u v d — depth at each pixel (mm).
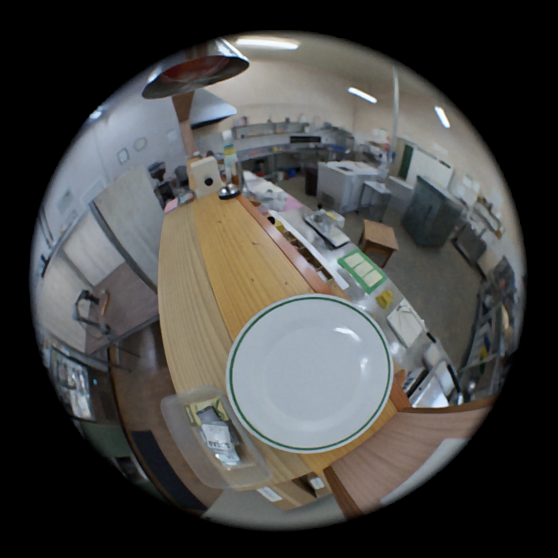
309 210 1330
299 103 2471
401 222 2612
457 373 881
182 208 557
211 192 598
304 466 117
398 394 167
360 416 132
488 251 1277
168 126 1705
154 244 905
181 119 1048
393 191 2799
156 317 934
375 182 2322
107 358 1243
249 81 1513
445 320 1414
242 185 778
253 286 311
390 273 1978
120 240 473
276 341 213
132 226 617
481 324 943
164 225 495
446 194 1349
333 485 59
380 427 139
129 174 569
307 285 306
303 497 160
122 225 503
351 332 206
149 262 763
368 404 140
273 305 230
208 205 533
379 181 2059
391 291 824
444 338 1270
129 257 552
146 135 1528
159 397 1144
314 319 223
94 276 1076
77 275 802
